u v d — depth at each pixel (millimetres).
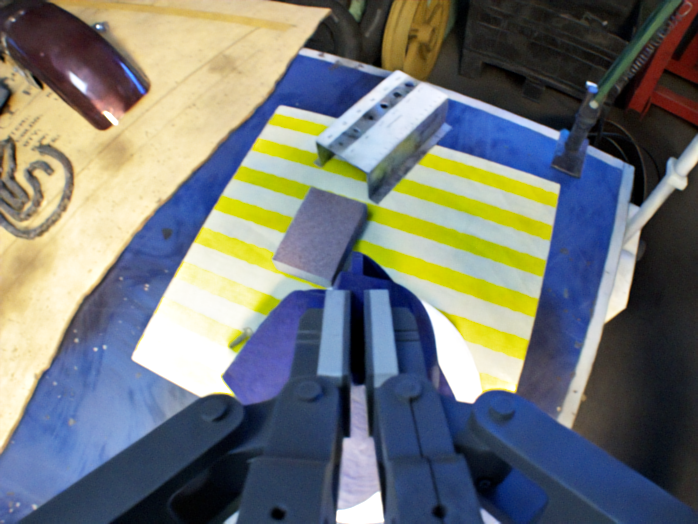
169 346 449
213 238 506
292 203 521
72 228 514
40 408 419
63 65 536
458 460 64
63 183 552
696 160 350
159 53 668
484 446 77
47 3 566
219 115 581
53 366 443
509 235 486
